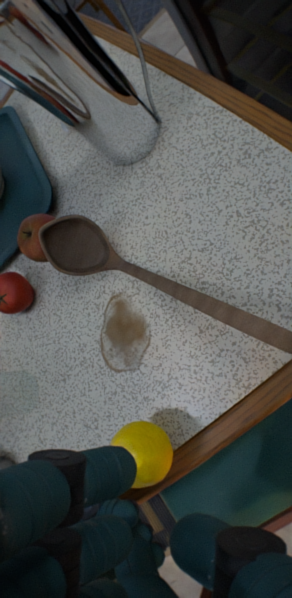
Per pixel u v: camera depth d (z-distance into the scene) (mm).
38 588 97
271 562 106
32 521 96
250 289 320
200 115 372
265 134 329
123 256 406
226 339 326
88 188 452
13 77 254
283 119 320
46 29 225
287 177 313
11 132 569
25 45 226
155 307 373
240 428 308
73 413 417
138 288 388
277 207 315
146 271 377
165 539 1081
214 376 328
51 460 126
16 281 444
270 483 516
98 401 399
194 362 341
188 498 585
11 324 503
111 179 432
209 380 330
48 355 453
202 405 331
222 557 118
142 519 1137
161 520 1099
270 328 255
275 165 320
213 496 561
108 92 307
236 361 318
